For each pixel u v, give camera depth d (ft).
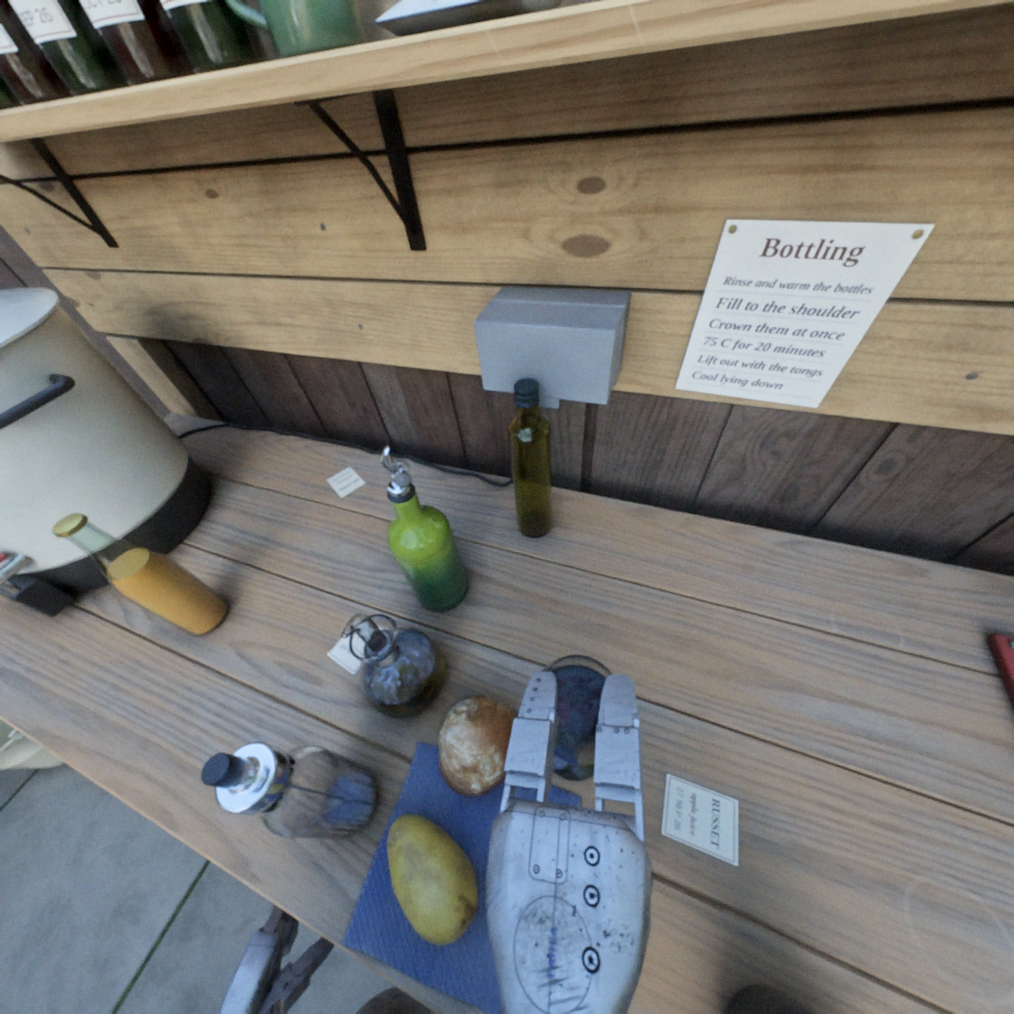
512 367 1.681
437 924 1.127
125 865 3.723
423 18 0.898
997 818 1.299
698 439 2.218
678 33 0.725
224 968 3.218
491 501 2.423
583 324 1.475
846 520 2.241
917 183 1.141
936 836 1.281
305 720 1.716
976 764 1.386
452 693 1.724
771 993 1.035
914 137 1.084
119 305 2.877
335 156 1.778
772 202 1.276
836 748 1.457
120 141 1.926
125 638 2.074
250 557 2.338
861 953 1.143
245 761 0.967
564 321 1.506
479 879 1.328
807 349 1.535
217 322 2.638
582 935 0.612
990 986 1.083
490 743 1.413
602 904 0.630
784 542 2.028
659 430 2.241
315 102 1.149
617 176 1.365
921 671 1.588
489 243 1.671
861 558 1.927
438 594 1.838
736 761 1.464
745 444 2.117
